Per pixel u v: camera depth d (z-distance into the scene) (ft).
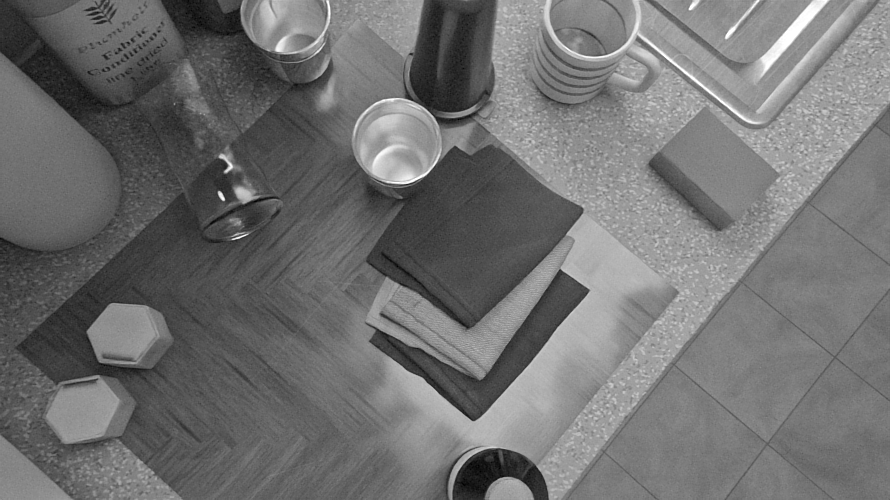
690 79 2.555
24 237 2.177
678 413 5.308
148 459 2.228
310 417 2.275
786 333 5.464
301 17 2.448
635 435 5.260
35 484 2.057
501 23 2.566
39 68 2.439
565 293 2.352
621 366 2.364
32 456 2.218
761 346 5.435
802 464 5.292
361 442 2.270
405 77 2.457
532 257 2.306
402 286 2.325
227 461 2.238
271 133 2.440
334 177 2.424
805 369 5.422
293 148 2.435
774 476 5.265
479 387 2.283
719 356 5.403
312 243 2.378
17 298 2.299
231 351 2.299
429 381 2.298
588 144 2.501
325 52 2.356
